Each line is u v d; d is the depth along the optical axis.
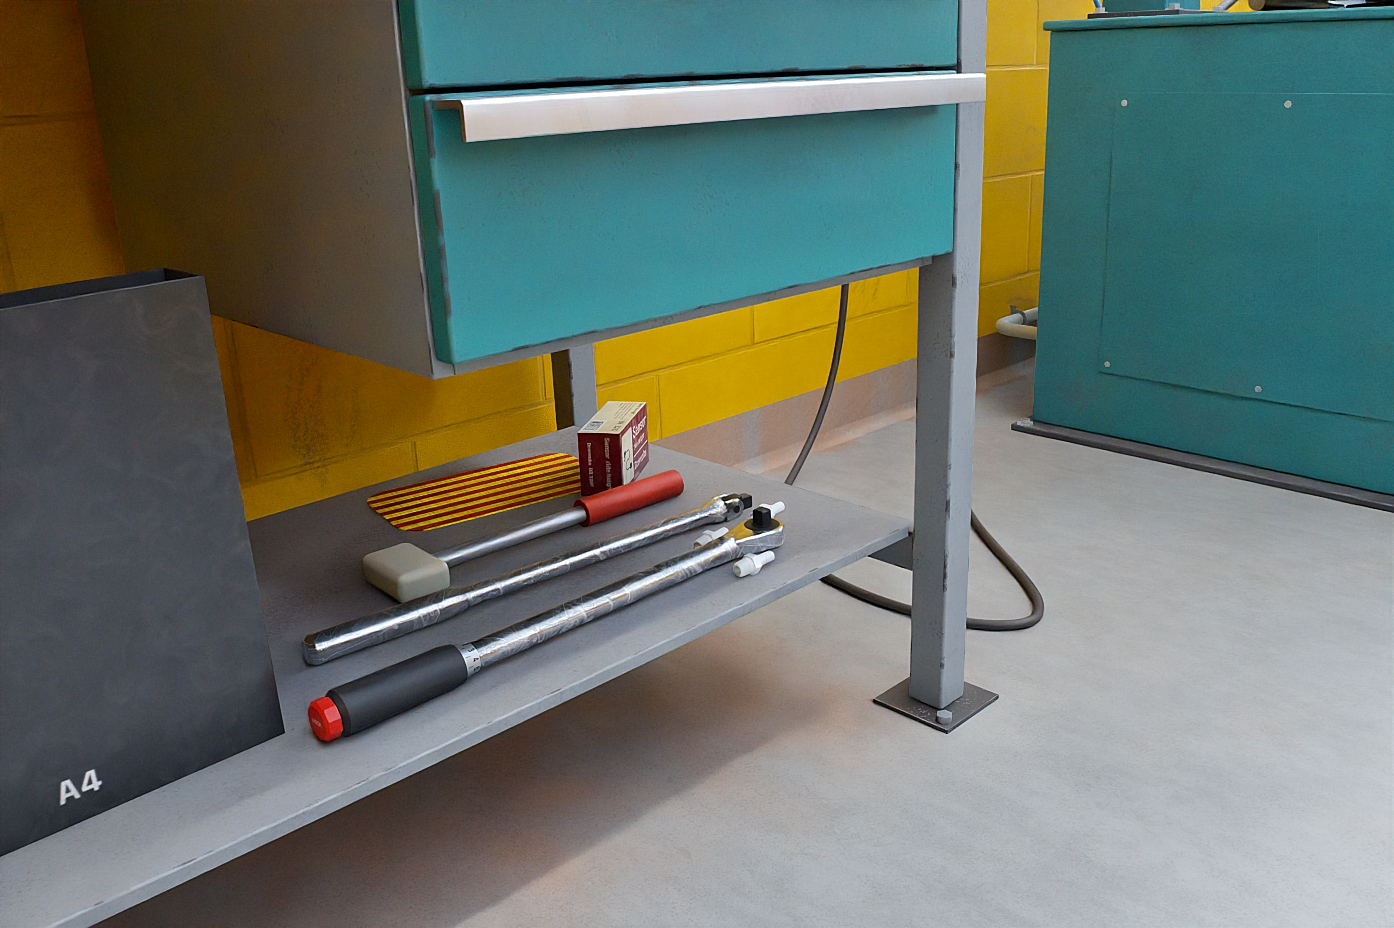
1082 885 0.886
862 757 1.068
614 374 1.604
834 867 0.921
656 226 0.745
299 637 0.921
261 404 1.257
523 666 0.863
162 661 0.710
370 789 0.730
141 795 0.716
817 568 1.012
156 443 0.681
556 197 0.686
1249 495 1.656
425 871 0.935
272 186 0.773
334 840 0.977
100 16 0.935
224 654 0.739
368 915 0.886
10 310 0.609
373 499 1.219
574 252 0.704
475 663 0.835
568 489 1.225
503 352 0.683
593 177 0.702
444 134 0.626
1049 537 1.541
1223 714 1.108
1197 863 0.903
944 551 1.077
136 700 0.702
